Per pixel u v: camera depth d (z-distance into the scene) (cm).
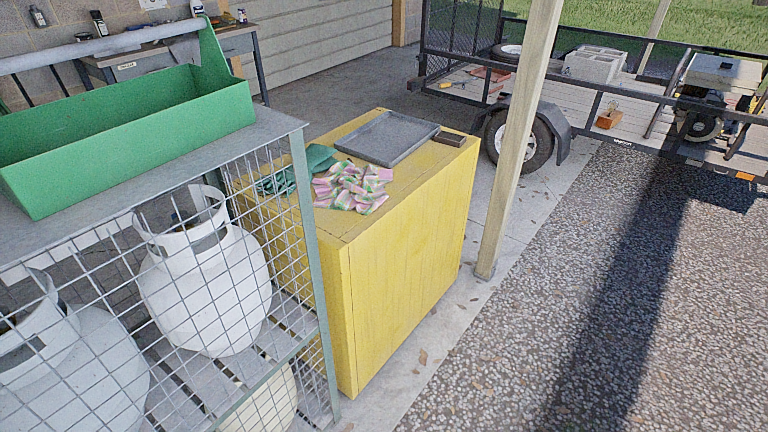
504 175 182.6
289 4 430.7
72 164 59.3
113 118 79.6
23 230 56.6
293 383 143.6
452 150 160.4
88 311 85.7
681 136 247.0
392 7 567.3
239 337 103.9
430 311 207.5
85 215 59.4
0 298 213.8
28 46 266.7
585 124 287.0
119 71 266.5
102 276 226.6
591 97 327.3
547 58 152.2
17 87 270.5
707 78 236.6
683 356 187.0
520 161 179.0
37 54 58.6
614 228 260.4
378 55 560.1
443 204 163.8
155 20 320.8
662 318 204.4
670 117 297.2
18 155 69.2
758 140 267.8
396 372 180.4
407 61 538.8
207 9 349.9
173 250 87.5
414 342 192.8
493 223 200.4
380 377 178.5
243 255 99.8
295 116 398.3
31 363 69.9
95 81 304.8
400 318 175.3
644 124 287.1
